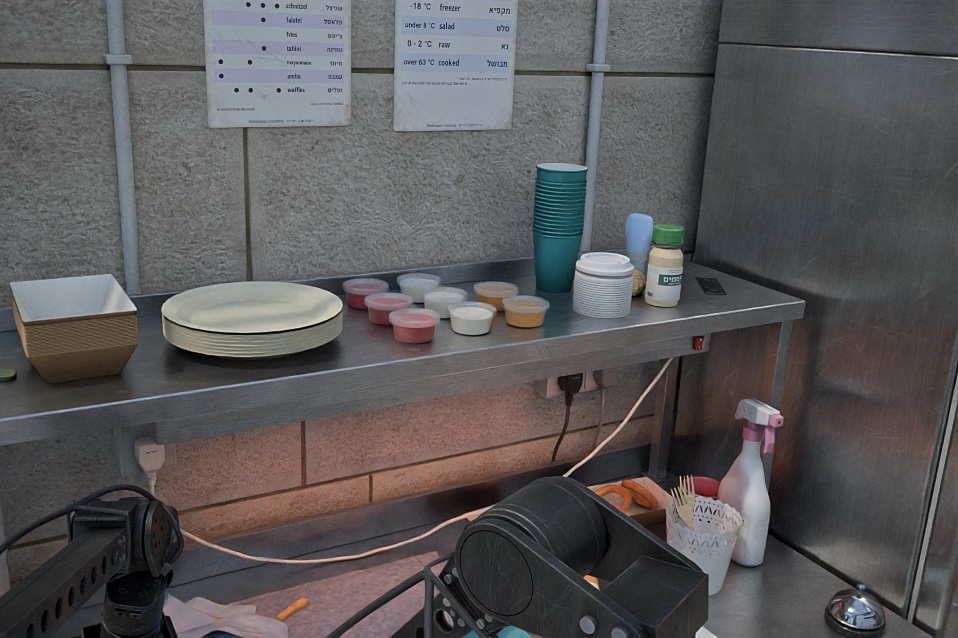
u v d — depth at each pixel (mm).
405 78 1431
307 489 1550
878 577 1469
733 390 1699
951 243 1300
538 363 1359
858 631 1366
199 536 1476
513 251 1620
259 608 1373
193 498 1455
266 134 1354
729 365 1701
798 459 1584
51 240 1251
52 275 1264
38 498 1338
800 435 1574
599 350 1310
